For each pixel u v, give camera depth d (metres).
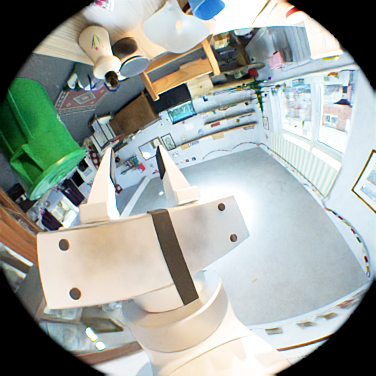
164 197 2.440
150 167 3.414
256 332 0.268
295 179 1.327
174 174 0.093
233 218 0.075
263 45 0.599
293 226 0.890
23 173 0.213
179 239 0.054
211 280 0.057
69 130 1.196
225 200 0.080
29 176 0.256
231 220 0.073
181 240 0.054
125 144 2.938
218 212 0.072
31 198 0.306
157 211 0.056
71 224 3.395
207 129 2.548
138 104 1.865
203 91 1.580
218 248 0.060
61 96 0.480
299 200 1.061
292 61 0.413
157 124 2.548
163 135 2.735
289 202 1.131
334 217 0.579
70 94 0.564
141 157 3.202
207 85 1.497
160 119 2.433
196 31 0.116
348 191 0.399
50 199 2.582
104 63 0.100
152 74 1.281
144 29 0.101
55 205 2.807
